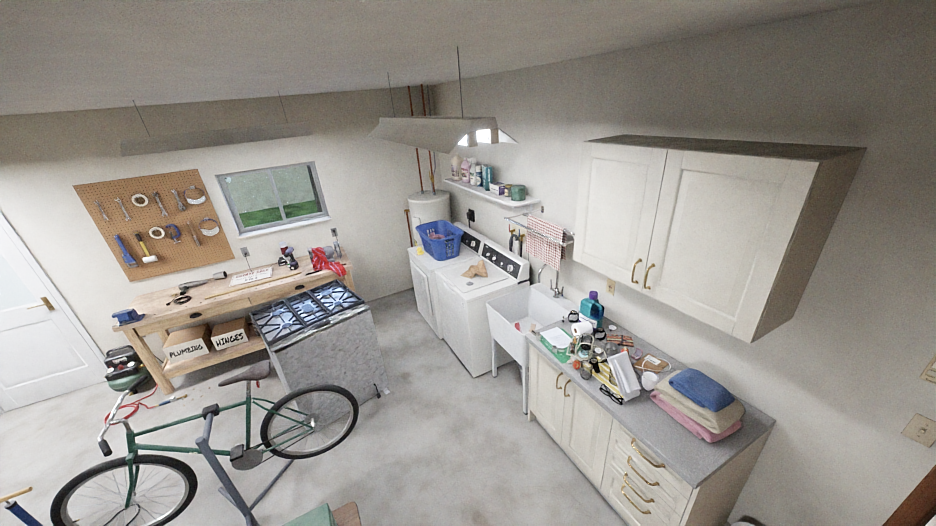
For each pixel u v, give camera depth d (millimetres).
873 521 1438
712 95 1540
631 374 1827
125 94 1877
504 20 857
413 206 4086
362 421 2945
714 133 1574
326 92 3587
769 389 1660
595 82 2063
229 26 683
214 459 1899
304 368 2607
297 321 2769
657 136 1794
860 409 1378
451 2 654
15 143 2771
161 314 3120
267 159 3599
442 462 2554
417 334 3985
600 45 1576
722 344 1806
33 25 569
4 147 2753
